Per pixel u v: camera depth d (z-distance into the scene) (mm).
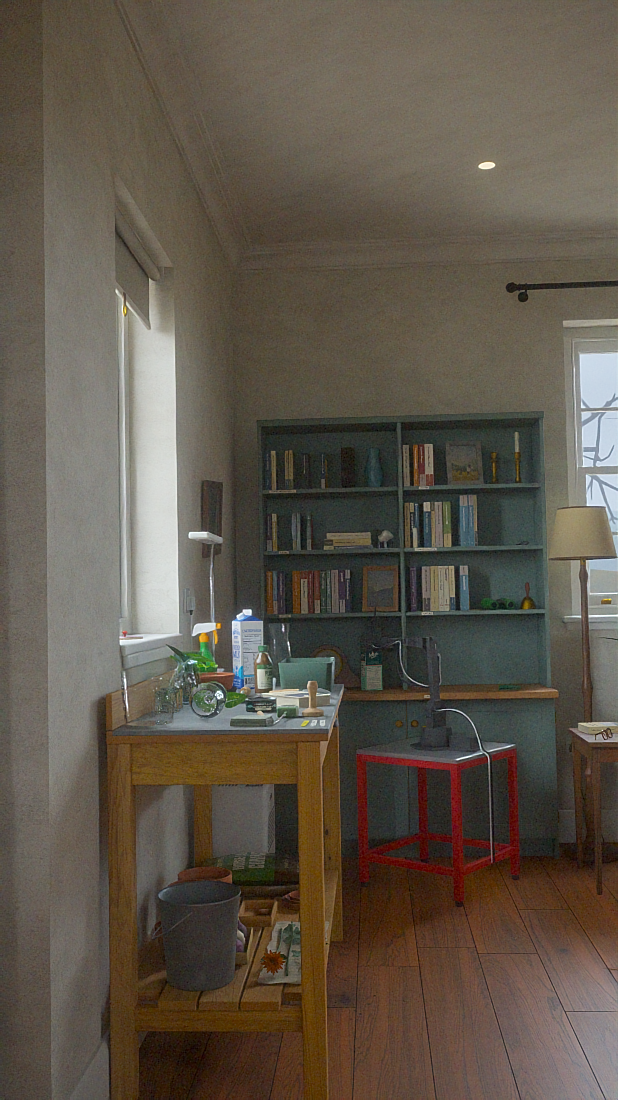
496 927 3538
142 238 3190
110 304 2596
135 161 2920
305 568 4846
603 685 4762
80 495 2288
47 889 2013
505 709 4459
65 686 2145
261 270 4942
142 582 3425
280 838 4496
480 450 4698
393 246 4837
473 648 4779
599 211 4507
